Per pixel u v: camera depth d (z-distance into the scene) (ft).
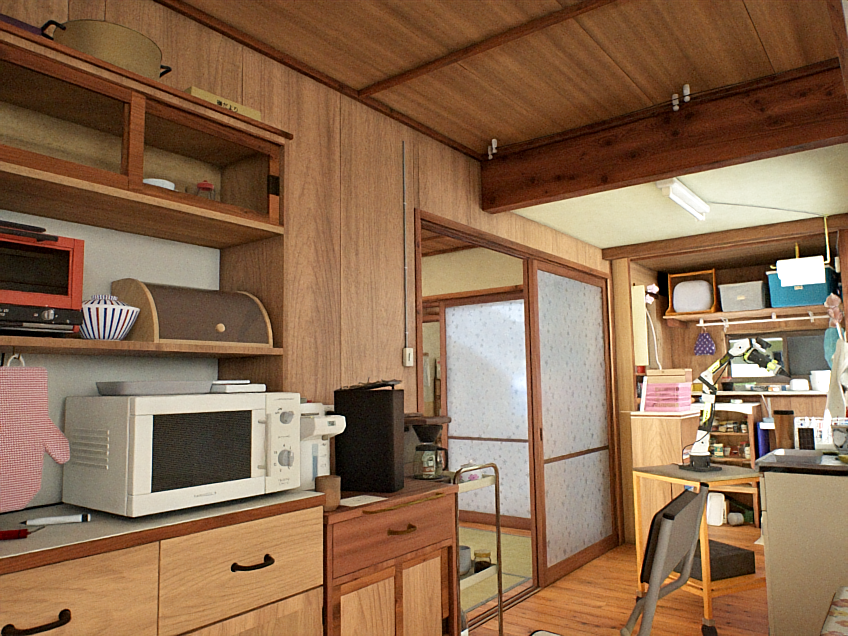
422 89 8.255
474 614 10.251
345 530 5.594
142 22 5.992
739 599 10.707
